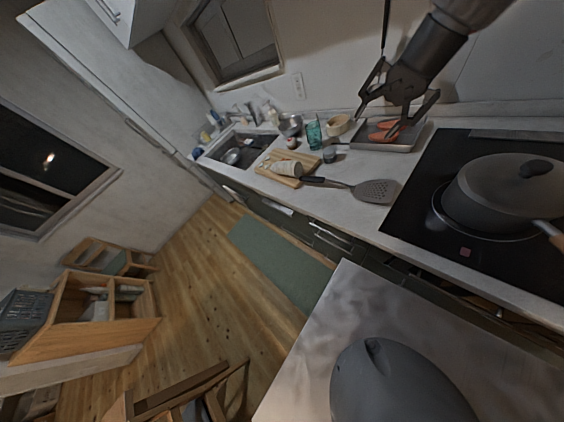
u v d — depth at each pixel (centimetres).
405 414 14.1
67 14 80.2
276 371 99.6
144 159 176.9
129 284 177.7
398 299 31.3
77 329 108.8
